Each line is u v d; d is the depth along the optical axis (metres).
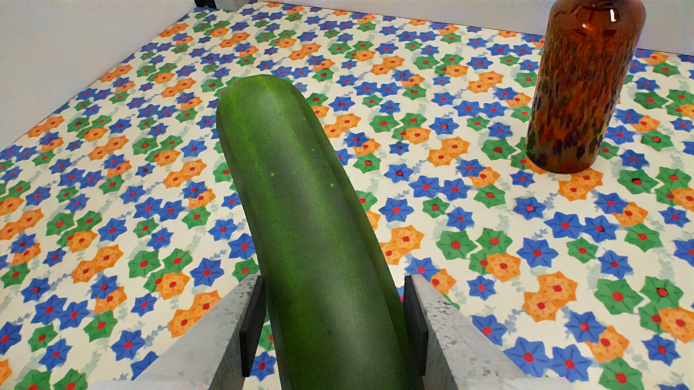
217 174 0.325
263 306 0.146
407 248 0.262
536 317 0.224
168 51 0.457
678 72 0.334
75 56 0.413
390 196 0.289
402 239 0.266
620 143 0.294
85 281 0.276
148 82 0.422
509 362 0.100
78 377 0.234
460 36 0.404
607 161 0.285
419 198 0.285
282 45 0.434
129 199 0.319
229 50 0.442
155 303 0.259
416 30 0.421
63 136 0.382
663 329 0.212
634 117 0.308
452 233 0.264
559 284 0.234
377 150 0.319
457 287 0.241
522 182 0.283
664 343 0.208
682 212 0.253
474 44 0.393
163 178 0.329
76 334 0.252
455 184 0.289
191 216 0.300
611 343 0.211
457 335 0.111
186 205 0.308
